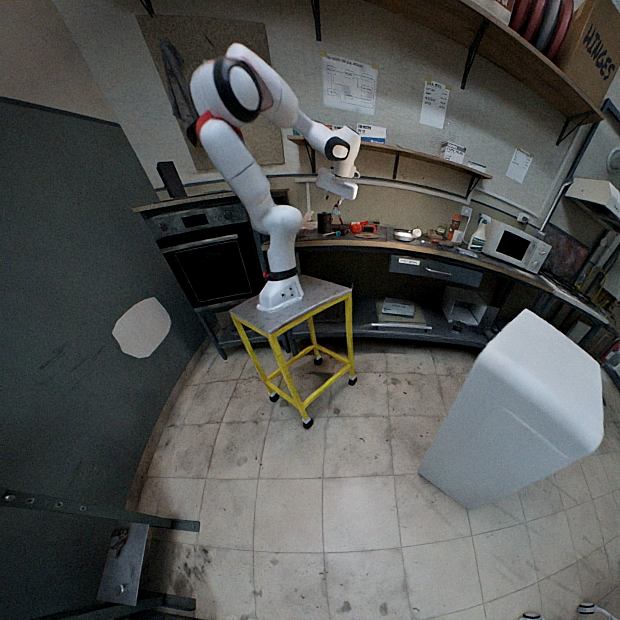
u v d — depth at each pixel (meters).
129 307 0.475
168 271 0.641
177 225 0.381
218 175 0.449
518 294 1.736
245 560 0.746
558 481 1.398
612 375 2.649
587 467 1.548
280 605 0.699
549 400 0.427
